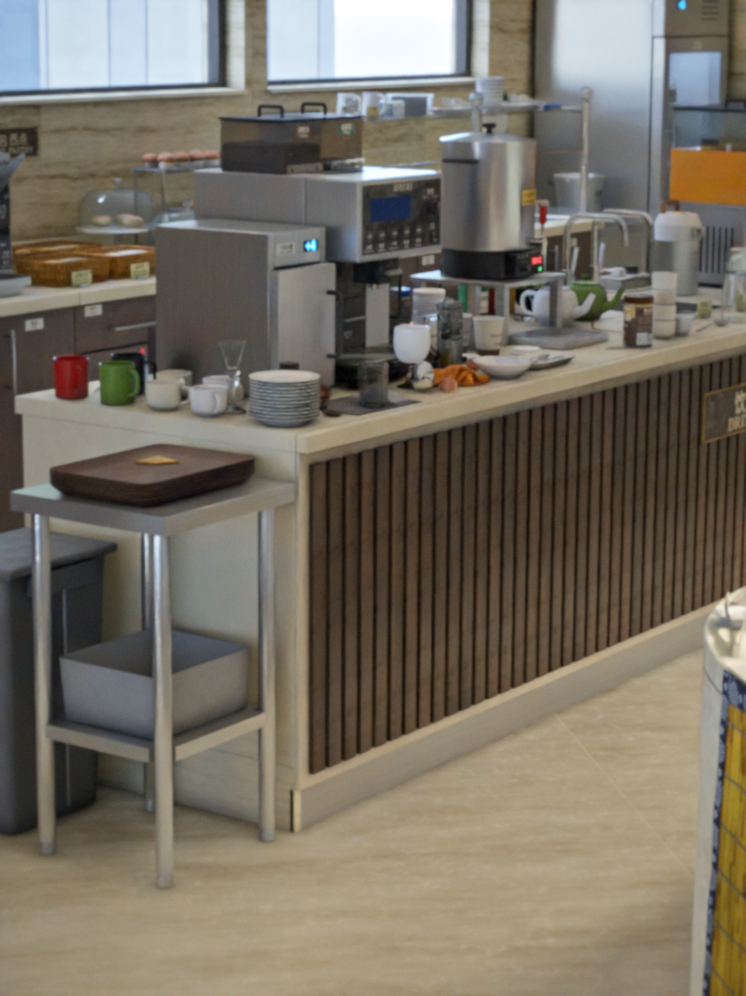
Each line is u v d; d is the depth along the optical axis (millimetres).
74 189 8562
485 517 5790
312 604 5250
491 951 4684
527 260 6548
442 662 5711
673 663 6726
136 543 5470
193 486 4973
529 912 4885
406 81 10255
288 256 5547
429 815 5462
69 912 4865
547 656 6120
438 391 5730
